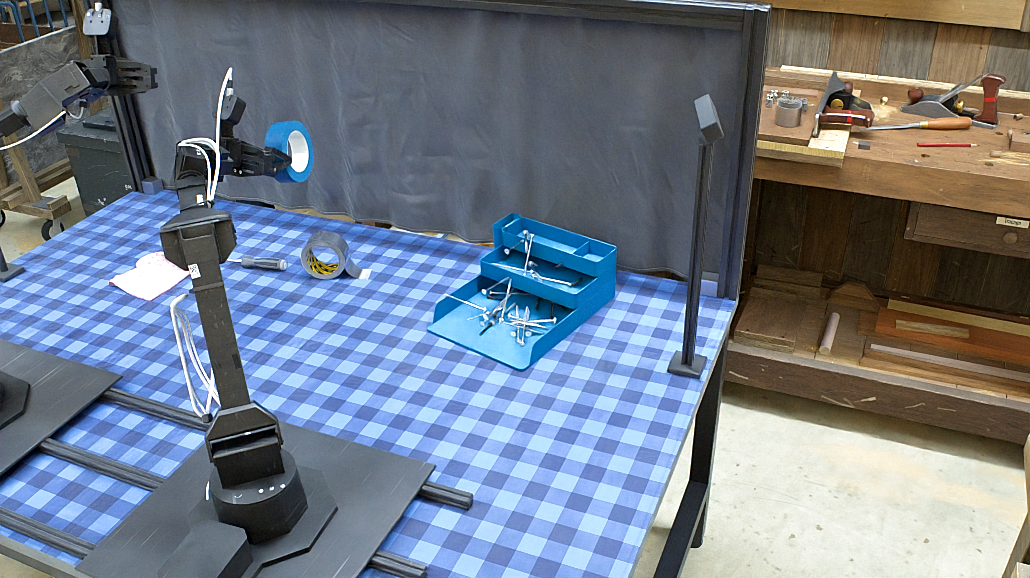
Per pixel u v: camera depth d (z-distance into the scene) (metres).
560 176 1.883
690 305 1.545
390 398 1.570
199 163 1.403
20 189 3.705
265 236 2.113
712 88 1.655
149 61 2.182
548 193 1.917
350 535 1.262
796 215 2.906
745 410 2.619
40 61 3.713
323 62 1.986
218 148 1.489
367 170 2.084
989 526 2.193
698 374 1.583
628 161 1.804
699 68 1.655
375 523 1.280
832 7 2.506
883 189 2.065
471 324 1.754
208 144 1.461
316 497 1.316
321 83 2.014
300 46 1.978
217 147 1.360
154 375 1.648
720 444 2.496
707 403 1.939
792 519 2.244
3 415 1.500
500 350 1.675
